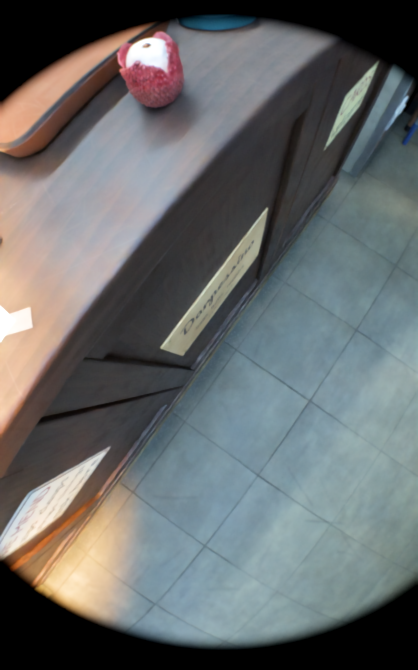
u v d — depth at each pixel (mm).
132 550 955
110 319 174
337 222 1131
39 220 156
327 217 1135
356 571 916
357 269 1096
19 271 151
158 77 137
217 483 988
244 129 166
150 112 166
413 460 976
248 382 1041
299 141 345
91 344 172
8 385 141
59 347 145
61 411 236
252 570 933
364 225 1126
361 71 412
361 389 1024
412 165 1168
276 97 171
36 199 158
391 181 1156
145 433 830
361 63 380
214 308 598
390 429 998
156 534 964
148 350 396
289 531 952
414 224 1121
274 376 1043
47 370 146
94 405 302
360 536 939
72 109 157
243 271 623
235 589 922
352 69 366
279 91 170
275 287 1095
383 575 907
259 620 896
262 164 326
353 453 989
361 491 966
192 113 164
